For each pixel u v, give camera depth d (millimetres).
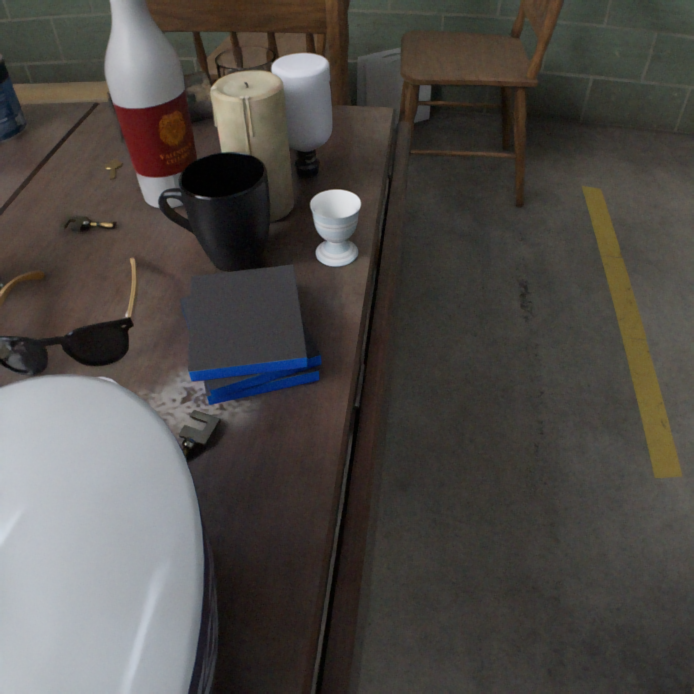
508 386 1454
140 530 280
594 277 1721
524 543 1180
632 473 1280
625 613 1073
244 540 425
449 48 1808
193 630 260
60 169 779
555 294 1673
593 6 2028
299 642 376
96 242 665
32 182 760
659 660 1009
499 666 1020
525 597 1104
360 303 589
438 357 1521
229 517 437
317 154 784
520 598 1103
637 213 1940
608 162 2162
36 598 241
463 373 1484
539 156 2187
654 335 1560
